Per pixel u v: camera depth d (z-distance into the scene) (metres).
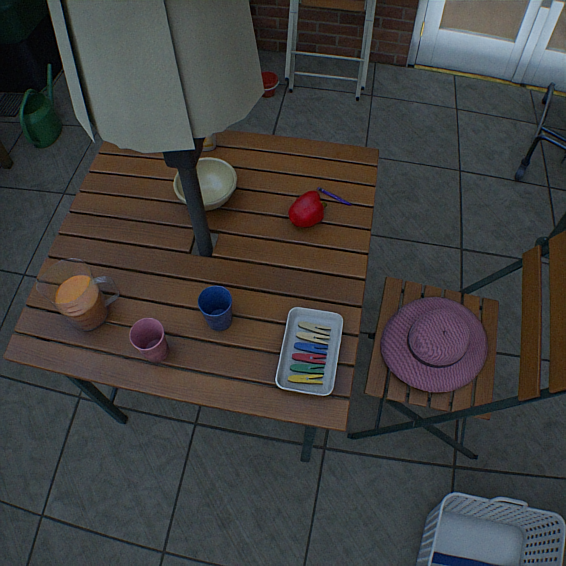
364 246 1.223
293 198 1.302
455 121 2.476
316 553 1.513
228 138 1.419
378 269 2.040
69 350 1.102
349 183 1.336
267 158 1.375
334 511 1.580
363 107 2.532
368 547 1.516
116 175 1.375
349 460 1.665
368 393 1.315
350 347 1.092
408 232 2.130
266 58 2.762
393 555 1.498
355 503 1.591
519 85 2.634
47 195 2.294
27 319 1.144
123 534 1.549
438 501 1.580
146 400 1.787
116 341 1.112
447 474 1.624
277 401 1.036
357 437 1.662
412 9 2.390
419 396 1.304
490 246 2.087
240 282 1.181
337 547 1.520
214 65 0.672
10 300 2.009
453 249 2.081
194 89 0.679
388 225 2.150
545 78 2.565
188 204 1.089
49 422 1.746
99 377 1.069
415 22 2.448
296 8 2.286
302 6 2.507
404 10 2.406
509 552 1.473
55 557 1.502
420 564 1.395
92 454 1.688
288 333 1.101
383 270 2.037
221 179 1.305
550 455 1.633
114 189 1.337
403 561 1.486
